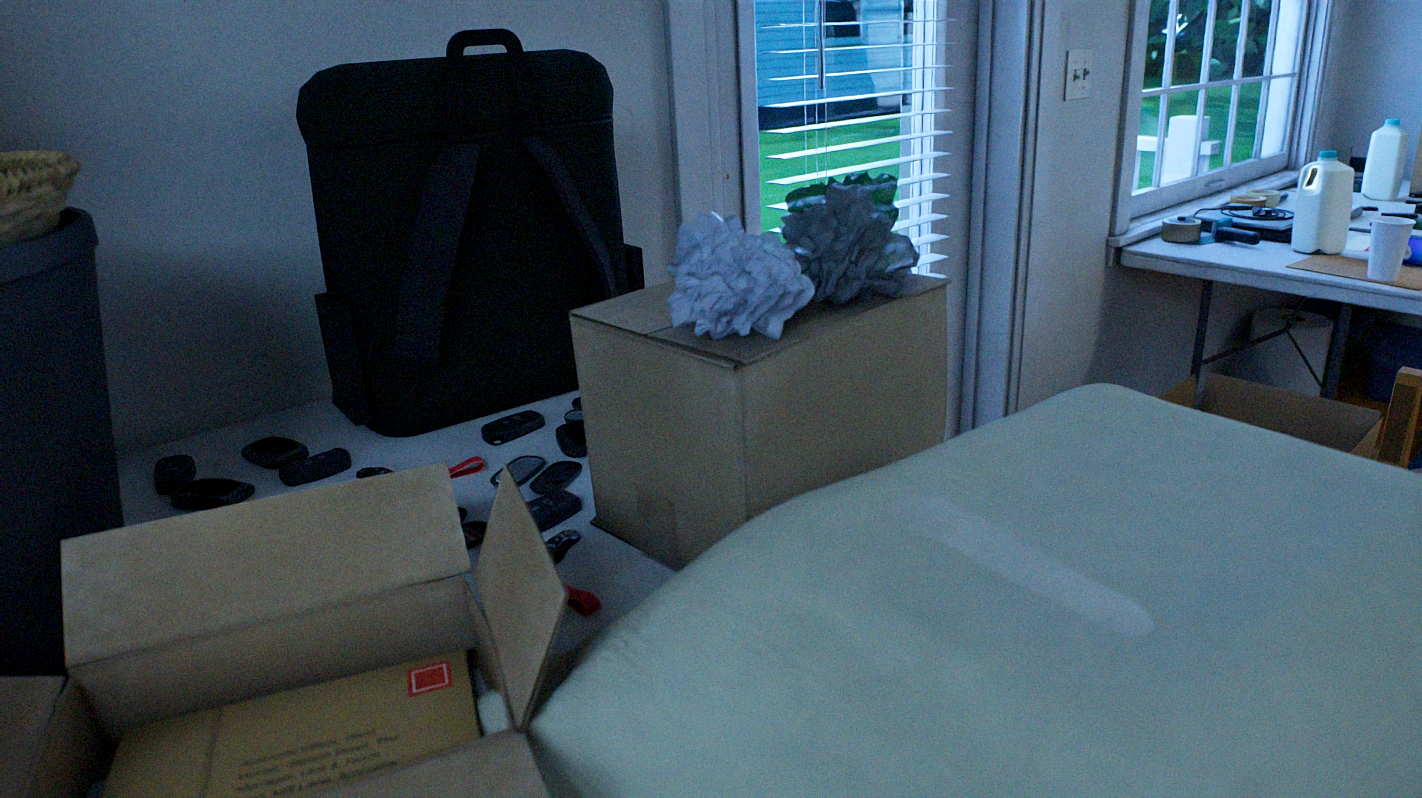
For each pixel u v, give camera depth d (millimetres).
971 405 2333
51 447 575
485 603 582
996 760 358
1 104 863
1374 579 411
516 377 1065
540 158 974
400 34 1106
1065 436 582
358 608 597
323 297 992
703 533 697
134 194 961
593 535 799
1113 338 2603
